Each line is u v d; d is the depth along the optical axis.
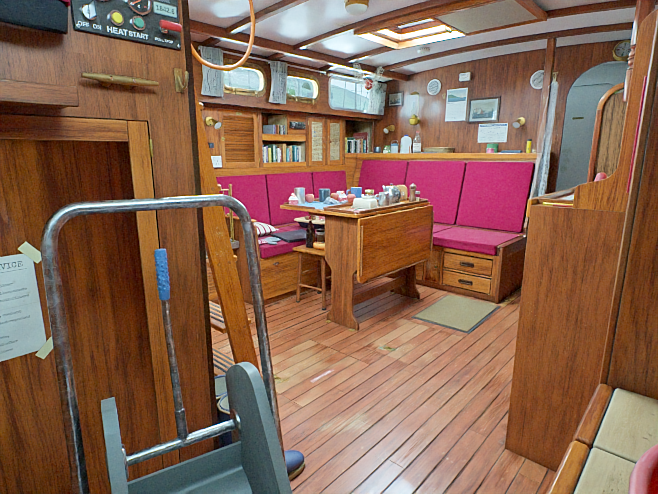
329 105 3.965
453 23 2.593
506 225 3.399
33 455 0.846
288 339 2.449
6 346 0.784
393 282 3.025
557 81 3.433
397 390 1.920
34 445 0.845
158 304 0.996
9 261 0.768
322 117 4.099
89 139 0.833
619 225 1.186
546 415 1.416
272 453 0.633
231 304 1.405
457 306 2.937
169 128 0.952
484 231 3.393
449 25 2.625
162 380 1.033
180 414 0.723
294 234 3.212
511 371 2.084
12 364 0.796
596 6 2.342
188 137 0.990
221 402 1.251
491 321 2.702
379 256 2.549
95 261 0.880
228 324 1.408
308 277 3.278
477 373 2.066
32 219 0.785
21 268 0.783
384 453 1.517
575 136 4.341
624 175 1.158
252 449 0.710
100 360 0.918
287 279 3.108
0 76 0.716
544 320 1.368
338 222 2.517
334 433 1.626
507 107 3.730
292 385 1.964
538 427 1.441
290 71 3.540
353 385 1.962
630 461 0.258
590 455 0.261
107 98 0.846
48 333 0.834
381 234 2.530
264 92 3.370
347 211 2.405
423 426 1.667
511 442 1.518
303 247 2.970
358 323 2.568
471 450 1.532
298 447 1.550
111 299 0.916
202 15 2.476
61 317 0.609
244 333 1.467
